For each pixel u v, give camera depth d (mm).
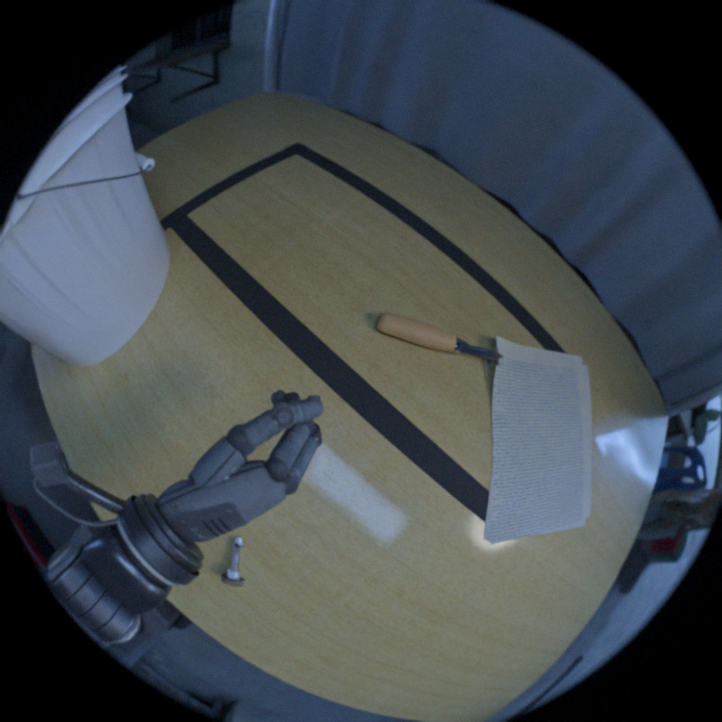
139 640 249
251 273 367
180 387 306
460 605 271
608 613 893
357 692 202
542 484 337
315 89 556
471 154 475
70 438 247
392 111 497
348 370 346
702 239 179
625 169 263
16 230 67
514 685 204
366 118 547
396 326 350
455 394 359
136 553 99
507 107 334
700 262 216
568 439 366
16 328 134
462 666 231
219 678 593
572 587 287
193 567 121
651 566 1039
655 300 375
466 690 207
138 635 256
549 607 274
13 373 789
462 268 428
